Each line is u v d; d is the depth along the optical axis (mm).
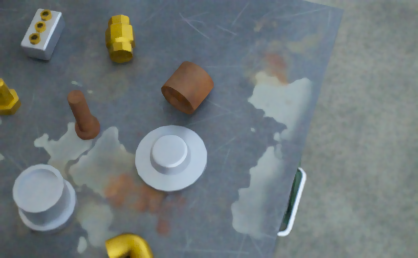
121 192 1136
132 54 1264
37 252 1090
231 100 1219
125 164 1165
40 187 1087
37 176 1098
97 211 1121
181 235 1084
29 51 1296
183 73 1180
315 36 1282
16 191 1074
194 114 1209
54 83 1276
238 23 1317
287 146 1156
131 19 1347
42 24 1305
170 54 1289
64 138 1206
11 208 1138
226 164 1148
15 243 1102
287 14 1318
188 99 1161
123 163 1167
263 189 1116
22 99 1262
